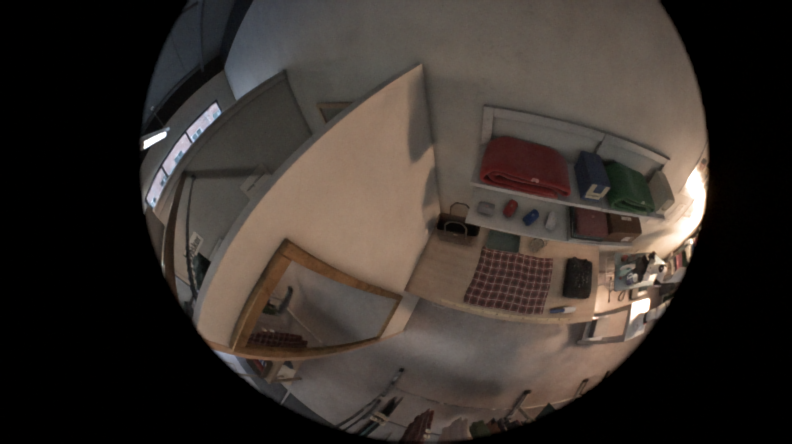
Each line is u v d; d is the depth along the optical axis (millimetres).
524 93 595
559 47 411
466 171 1022
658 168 342
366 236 560
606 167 519
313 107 1220
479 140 842
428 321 1393
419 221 1027
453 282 1034
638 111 331
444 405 466
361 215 521
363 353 1068
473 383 693
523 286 902
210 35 671
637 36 165
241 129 841
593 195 471
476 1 430
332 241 413
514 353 893
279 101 1114
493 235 1246
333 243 417
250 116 895
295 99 1257
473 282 1009
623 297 702
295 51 877
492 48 534
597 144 545
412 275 1107
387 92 527
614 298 801
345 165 430
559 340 802
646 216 318
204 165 556
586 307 580
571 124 553
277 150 1194
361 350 1097
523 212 859
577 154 632
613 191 430
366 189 527
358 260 531
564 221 754
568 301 690
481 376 754
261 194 236
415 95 694
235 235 169
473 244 1226
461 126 832
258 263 205
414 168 822
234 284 136
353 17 617
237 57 1247
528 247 1110
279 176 267
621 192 391
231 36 987
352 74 863
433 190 1157
